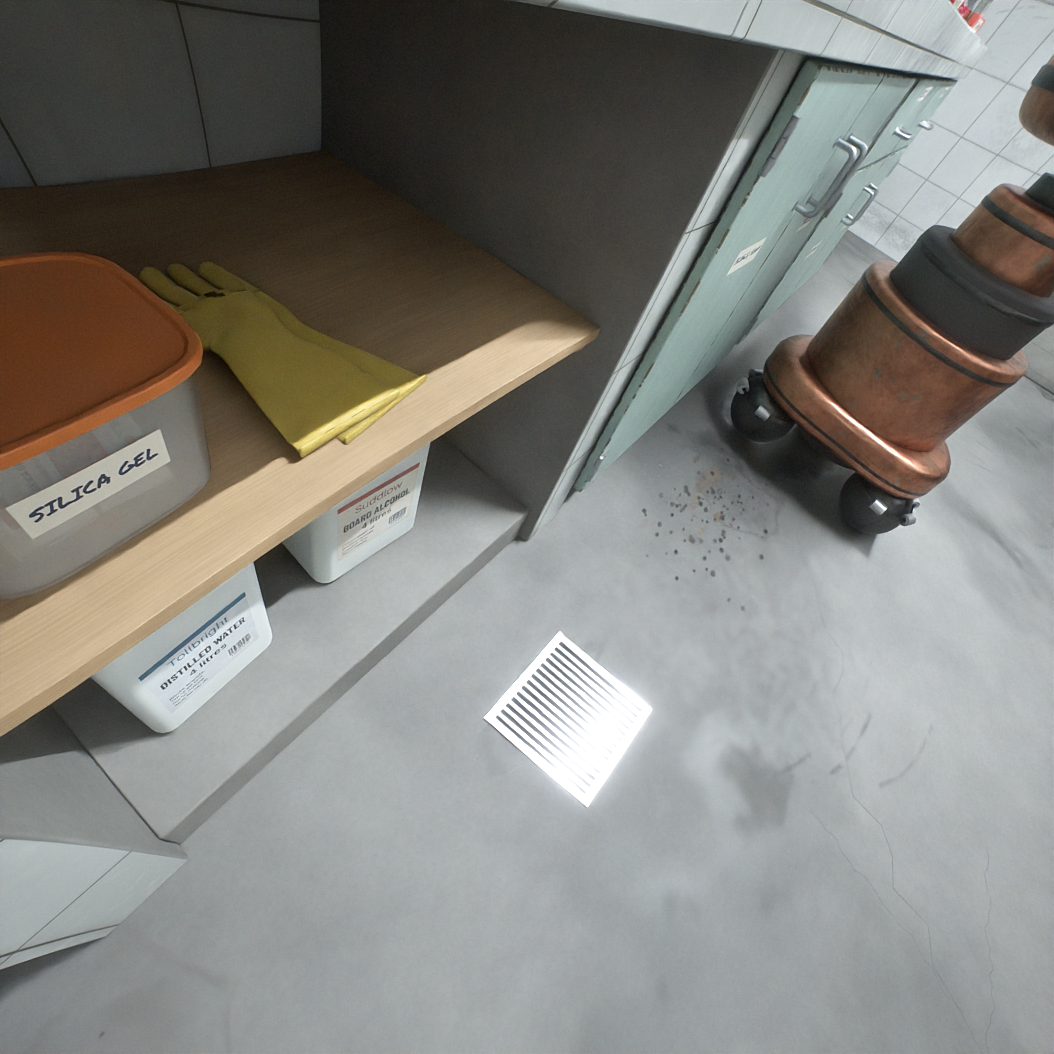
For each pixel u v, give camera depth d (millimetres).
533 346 602
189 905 571
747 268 826
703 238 604
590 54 486
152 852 486
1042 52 2309
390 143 683
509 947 640
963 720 1074
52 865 343
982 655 1211
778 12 299
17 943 382
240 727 623
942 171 2653
